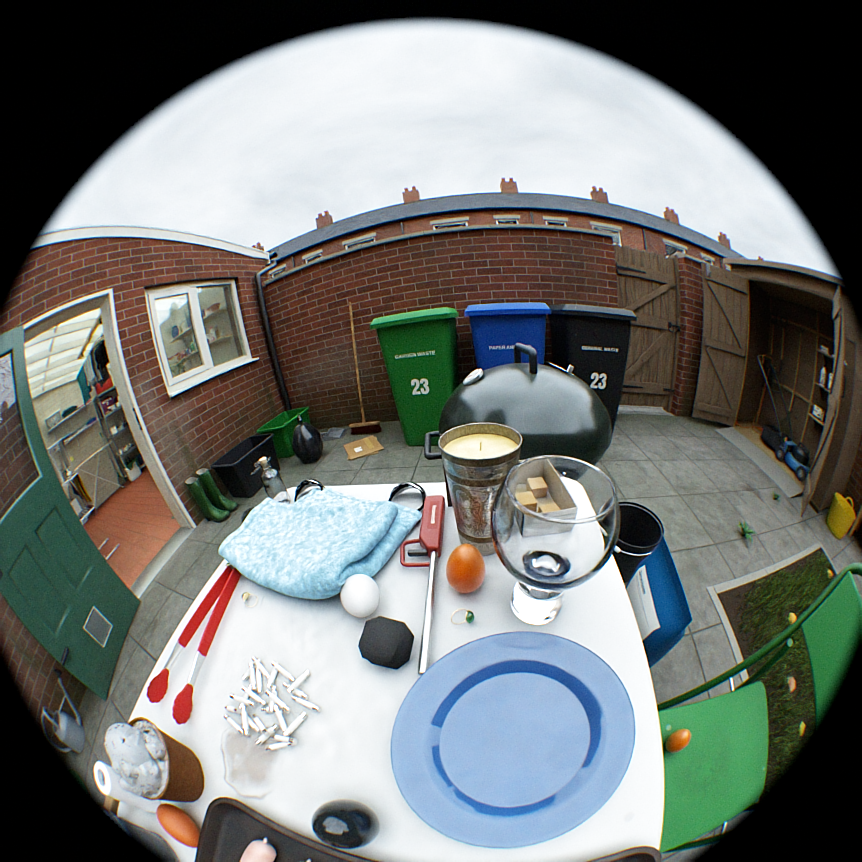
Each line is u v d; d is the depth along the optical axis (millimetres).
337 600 310
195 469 1767
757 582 648
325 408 2961
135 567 1361
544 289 1982
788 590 486
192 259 1298
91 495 2505
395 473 1998
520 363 688
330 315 2376
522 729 161
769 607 499
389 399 2810
